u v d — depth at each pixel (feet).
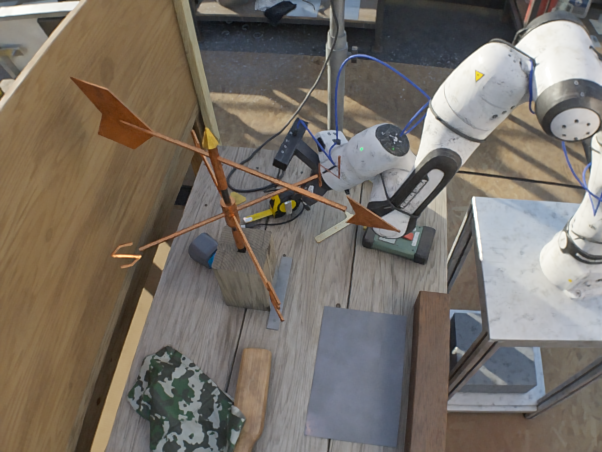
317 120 8.385
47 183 2.545
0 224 2.187
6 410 2.292
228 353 3.246
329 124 5.077
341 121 5.030
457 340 5.201
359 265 3.591
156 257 5.766
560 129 1.947
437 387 2.825
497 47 2.084
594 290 3.370
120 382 4.898
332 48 4.197
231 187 4.031
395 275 3.530
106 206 3.247
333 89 4.638
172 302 3.479
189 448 2.828
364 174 2.966
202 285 3.549
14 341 2.359
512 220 3.799
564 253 3.265
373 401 3.016
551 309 3.342
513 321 3.311
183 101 4.391
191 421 2.910
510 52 2.067
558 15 2.049
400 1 10.645
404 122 8.285
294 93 8.817
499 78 2.053
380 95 8.703
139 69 3.446
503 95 2.100
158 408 2.880
